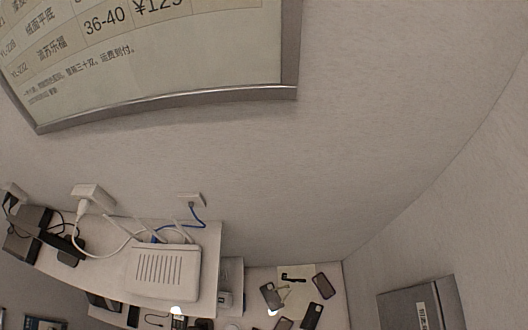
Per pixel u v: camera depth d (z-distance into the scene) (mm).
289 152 296
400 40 157
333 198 415
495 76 160
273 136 270
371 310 619
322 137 273
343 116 243
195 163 310
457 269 275
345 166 327
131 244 407
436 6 118
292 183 363
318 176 347
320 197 409
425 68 177
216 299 364
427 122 244
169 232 462
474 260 236
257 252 755
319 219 503
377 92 211
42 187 371
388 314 409
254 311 848
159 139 265
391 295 415
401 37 154
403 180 371
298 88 211
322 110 236
